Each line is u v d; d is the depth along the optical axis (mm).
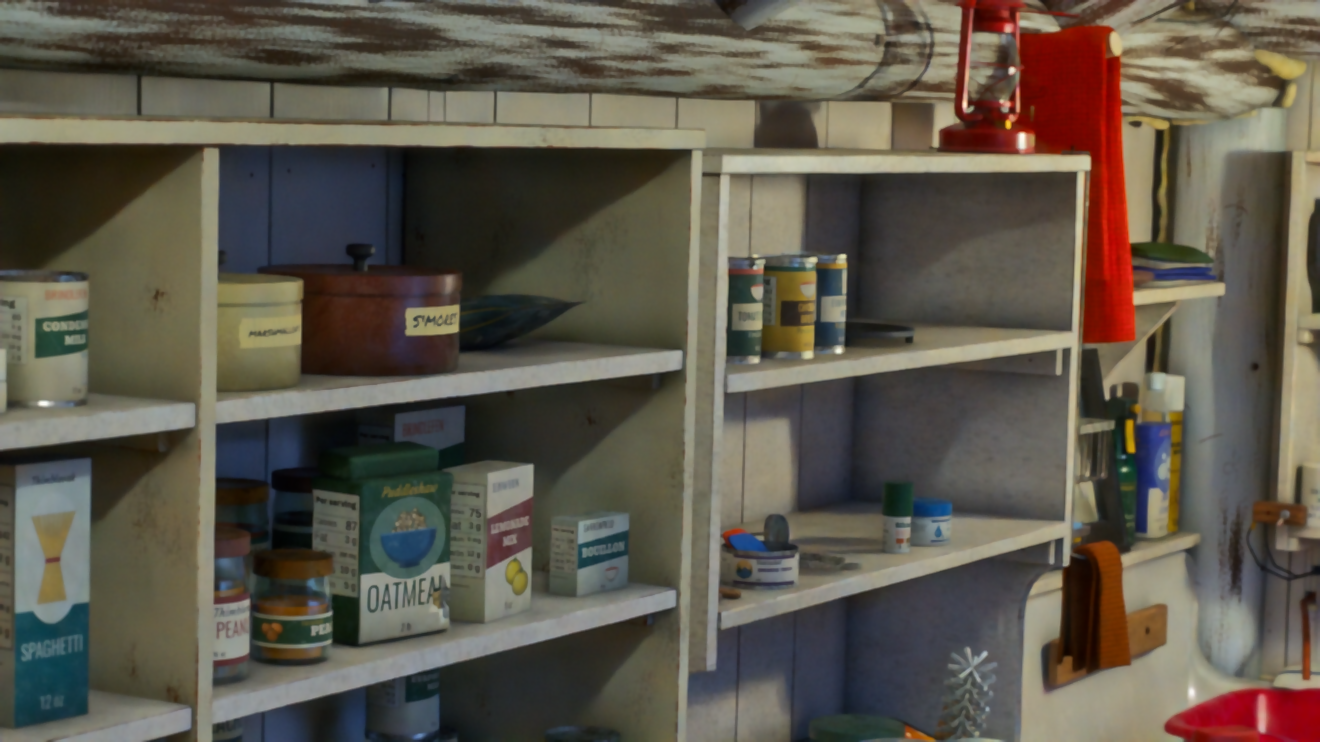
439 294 2565
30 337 2199
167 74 2634
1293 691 4601
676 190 2899
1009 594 3859
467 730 3074
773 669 3816
